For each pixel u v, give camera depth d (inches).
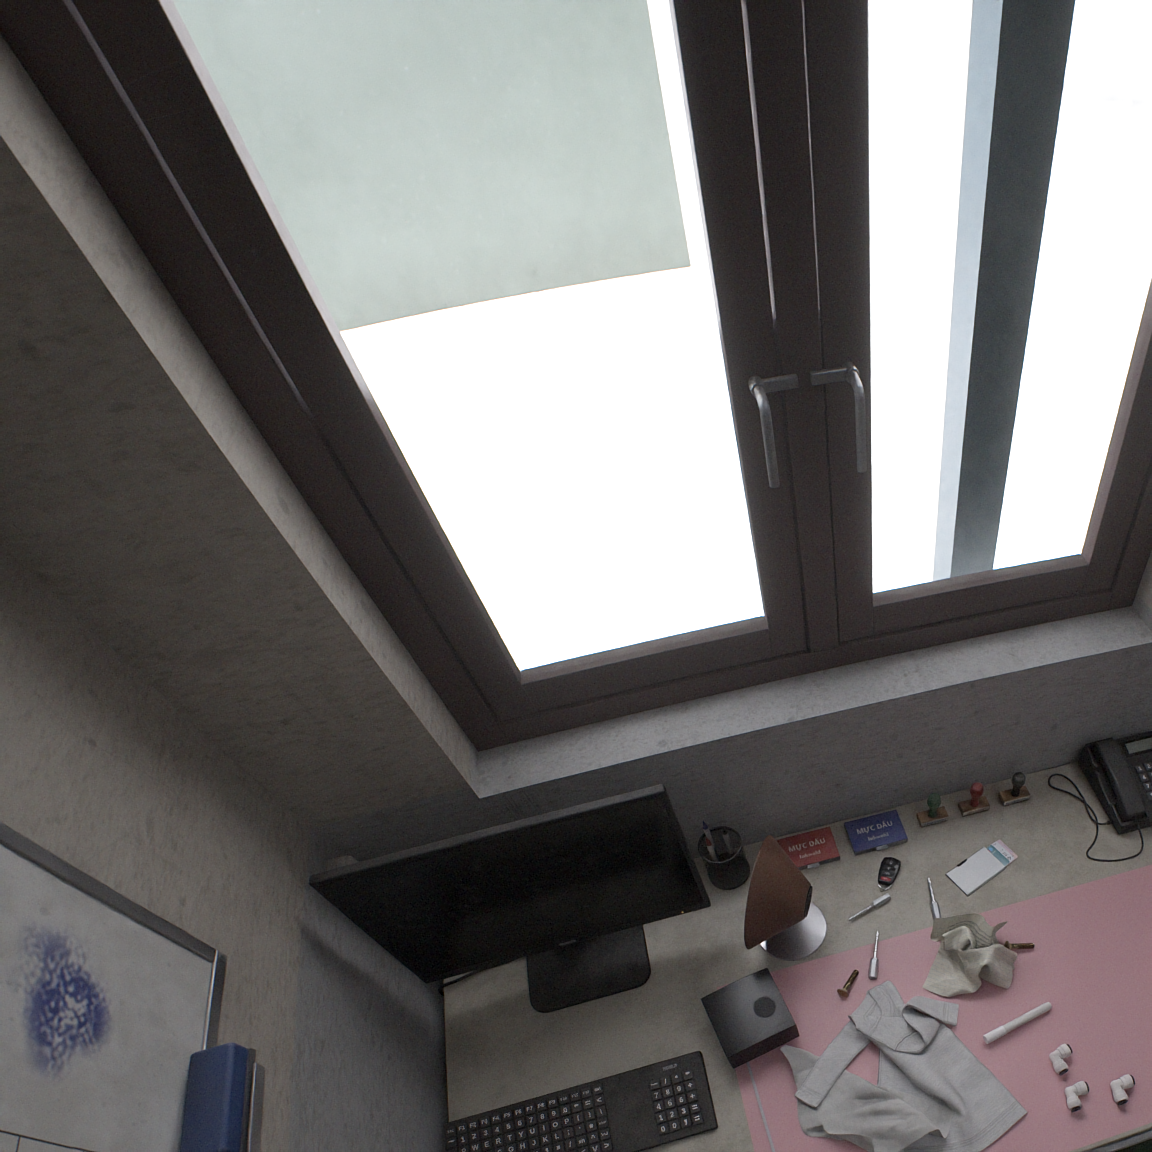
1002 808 57.91
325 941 39.81
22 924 21.71
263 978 33.88
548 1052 48.18
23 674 24.02
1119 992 50.42
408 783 40.79
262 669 32.06
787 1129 45.89
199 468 24.53
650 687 45.61
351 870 36.81
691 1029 49.03
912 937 52.39
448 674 39.93
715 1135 45.70
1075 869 55.23
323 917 40.20
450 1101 46.52
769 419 31.91
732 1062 46.57
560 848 40.23
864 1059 48.09
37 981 21.79
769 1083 47.29
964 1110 45.39
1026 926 52.85
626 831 40.79
